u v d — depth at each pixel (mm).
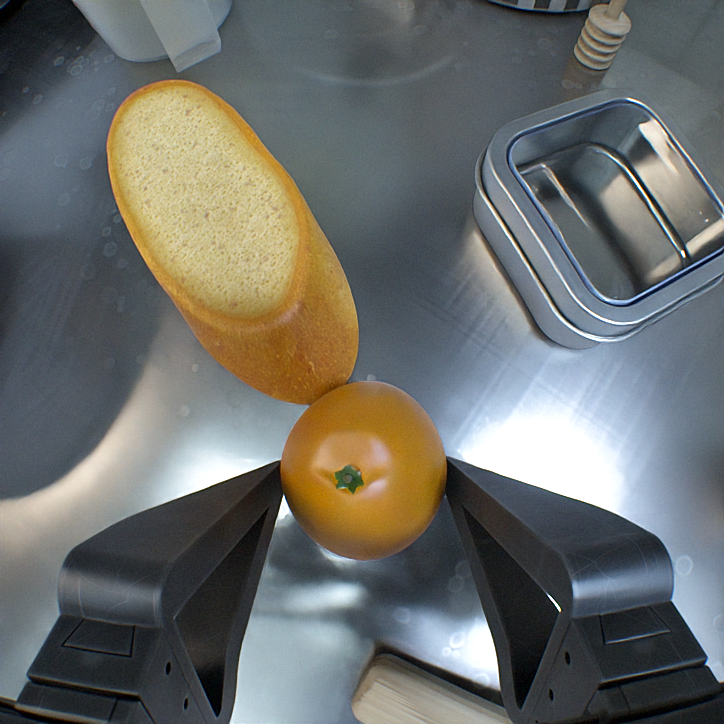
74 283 178
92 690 53
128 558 68
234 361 158
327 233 178
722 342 163
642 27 198
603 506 153
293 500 120
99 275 179
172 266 156
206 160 164
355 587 151
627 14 200
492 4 202
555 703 67
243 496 104
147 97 172
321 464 113
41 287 179
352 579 152
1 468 164
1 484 162
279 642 148
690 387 160
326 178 183
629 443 157
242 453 162
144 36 184
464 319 169
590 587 65
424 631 147
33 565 155
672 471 154
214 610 97
